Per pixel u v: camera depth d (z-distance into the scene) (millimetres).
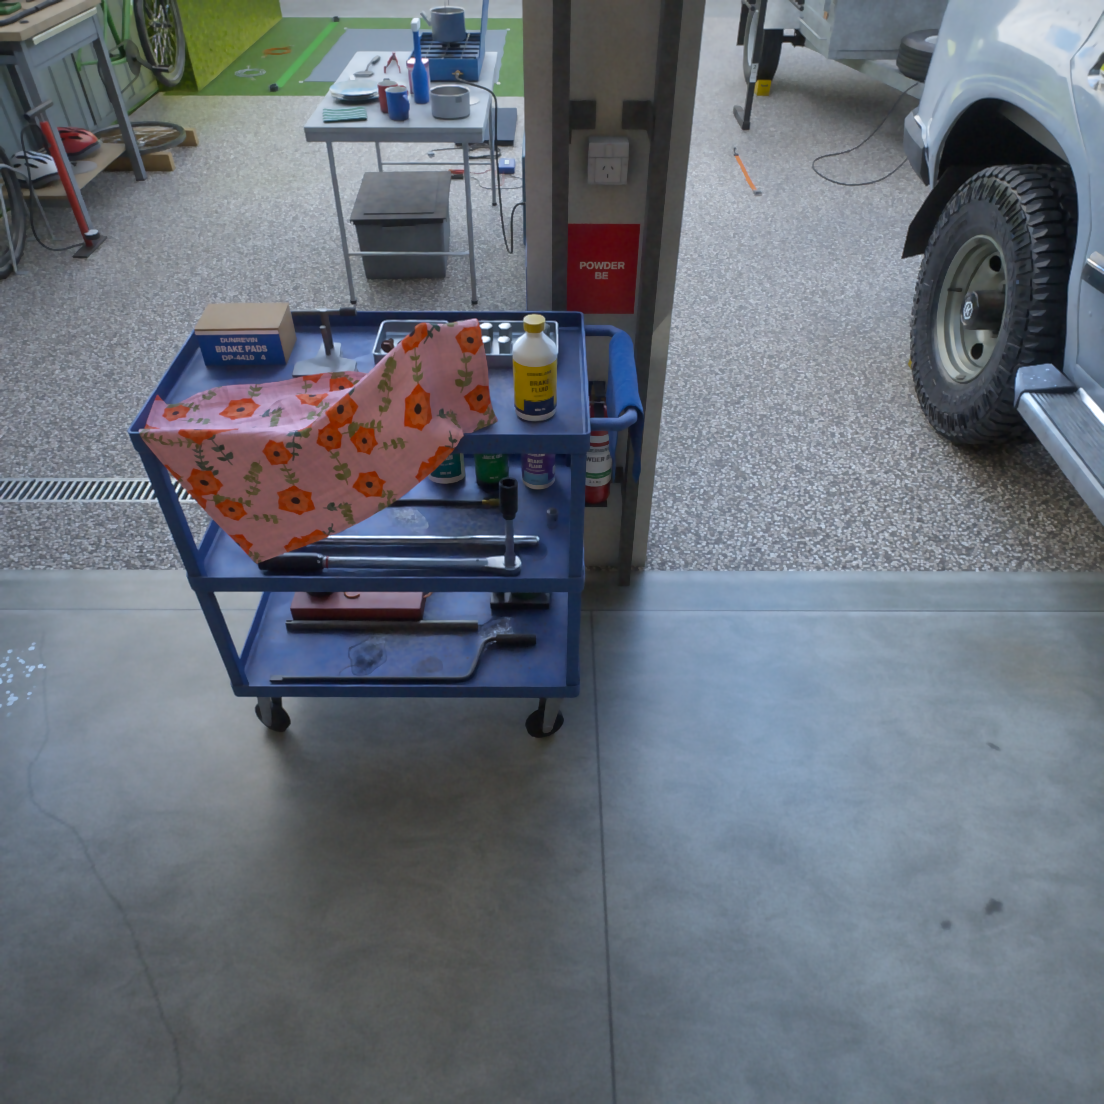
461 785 1860
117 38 4686
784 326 3428
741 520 2529
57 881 1695
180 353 1524
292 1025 1501
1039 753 1926
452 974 1565
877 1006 1527
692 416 2941
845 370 3174
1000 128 2770
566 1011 1519
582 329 1591
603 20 1482
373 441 1339
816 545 2447
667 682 2074
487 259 3897
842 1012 1519
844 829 1785
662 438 2842
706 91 6014
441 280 3733
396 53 3908
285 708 2012
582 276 1801
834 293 3650
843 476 2690
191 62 5825
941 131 2736
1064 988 1551
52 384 3083
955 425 2669
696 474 2695
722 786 1860
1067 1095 1424
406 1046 1476
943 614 2246
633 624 2216
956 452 2788
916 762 1907
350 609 1920
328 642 1903
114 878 1700
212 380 1517
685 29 1491
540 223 1724
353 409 1320
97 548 2428
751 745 1939
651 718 1994
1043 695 2048
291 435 1327
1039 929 1630
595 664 2115
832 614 2245
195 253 3936
